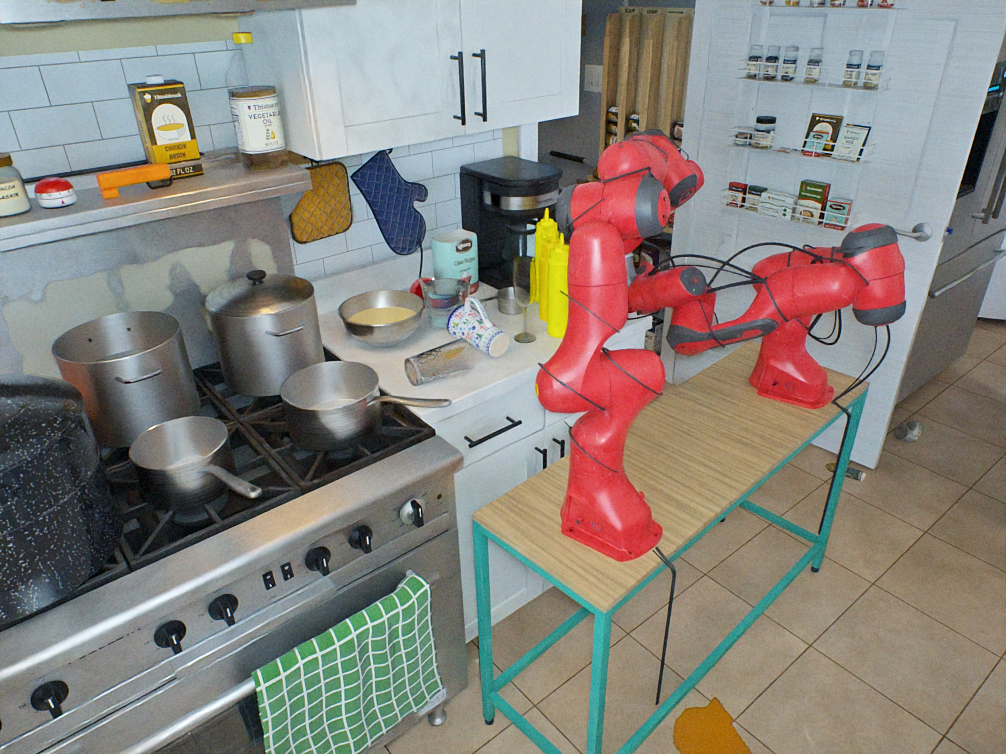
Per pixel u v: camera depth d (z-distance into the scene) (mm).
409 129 1619
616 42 3475
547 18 1755
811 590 2297
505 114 1773
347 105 1513
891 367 2622
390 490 1354
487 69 1701
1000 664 2043
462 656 1763
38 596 1076
